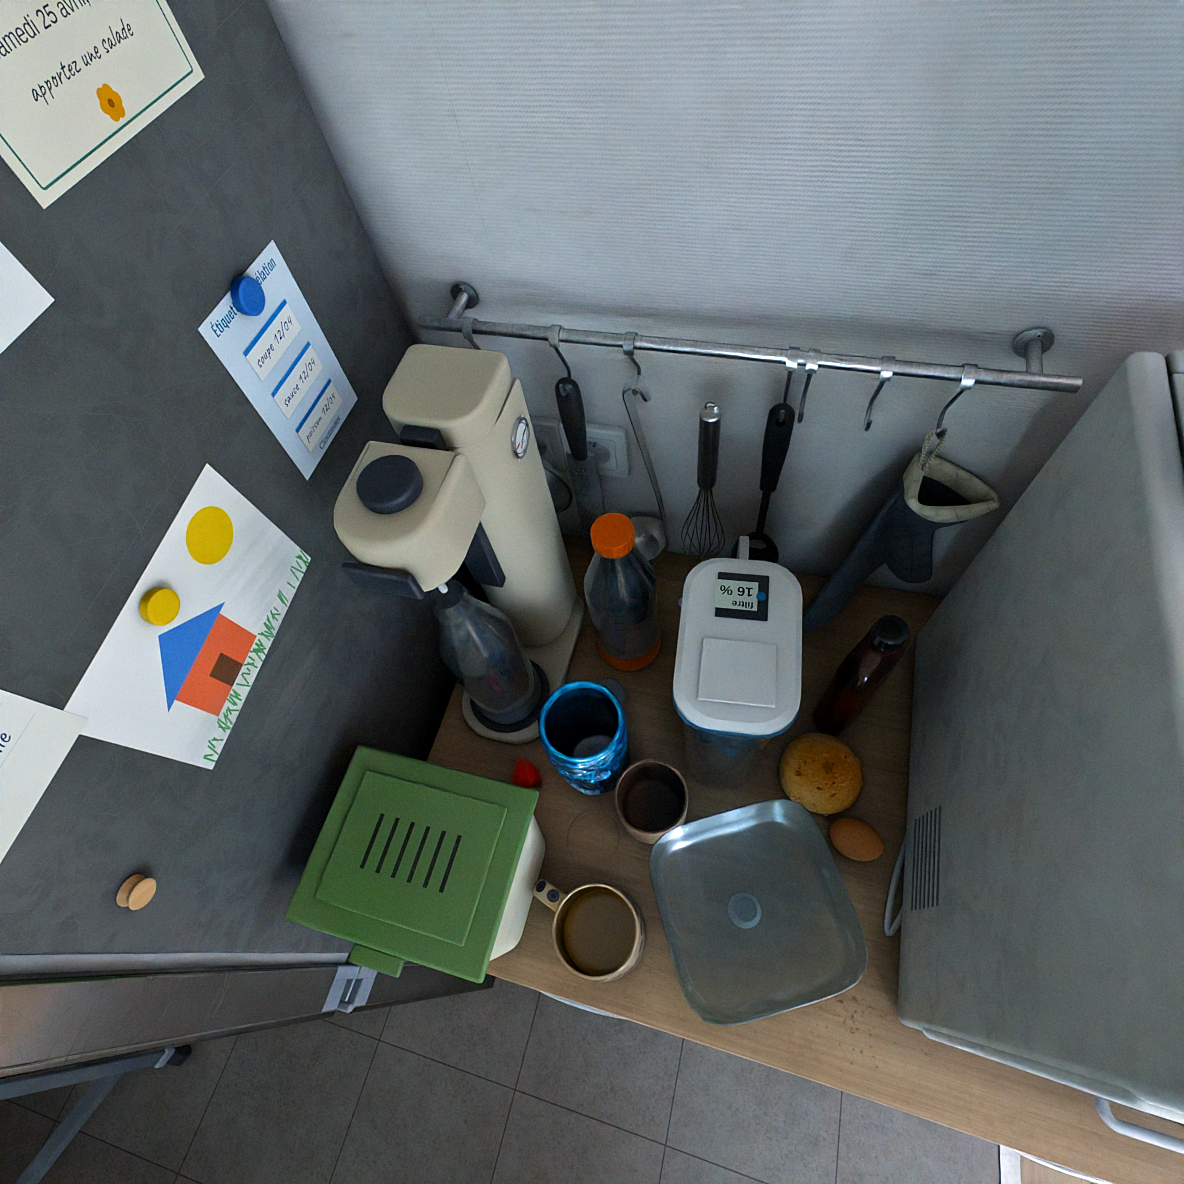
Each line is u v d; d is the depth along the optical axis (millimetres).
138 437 401
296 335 513
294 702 594
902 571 802
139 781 447
